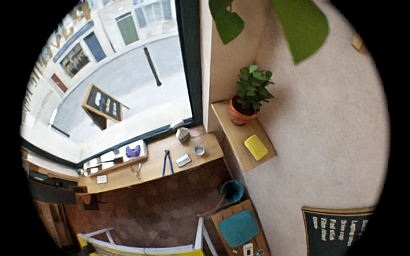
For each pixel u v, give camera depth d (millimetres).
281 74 262
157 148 828
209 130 844
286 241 356
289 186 365
